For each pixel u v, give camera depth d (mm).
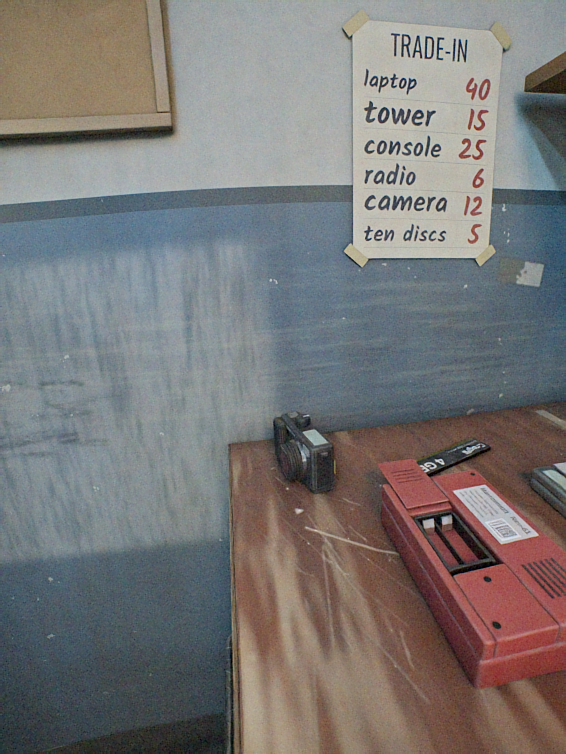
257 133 457
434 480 373
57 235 454
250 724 211
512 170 518
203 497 590
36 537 567
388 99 464
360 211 501
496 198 526
